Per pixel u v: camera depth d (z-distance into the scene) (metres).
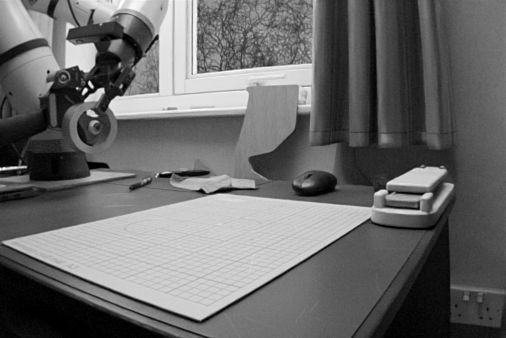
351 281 0.327
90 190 0.819
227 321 0.260
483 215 0.855
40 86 0.732
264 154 1.130
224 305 0.279
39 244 0.413
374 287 0.312
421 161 0.920
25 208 0.621
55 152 0.910
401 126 0.808
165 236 0.460
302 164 1.075
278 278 0.338
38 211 0.600
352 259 0.383
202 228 0.498
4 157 1.919
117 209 0.626
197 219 0.547
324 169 1.045
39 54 0.738
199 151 1.244
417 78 0.862
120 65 0.774
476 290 0.846
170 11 1.454
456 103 0.867
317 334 0.241
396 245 0.422
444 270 0.659
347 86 0.943
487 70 0.824
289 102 1.034
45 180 0.901
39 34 0.758
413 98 0.863
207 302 0.283
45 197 0.729
